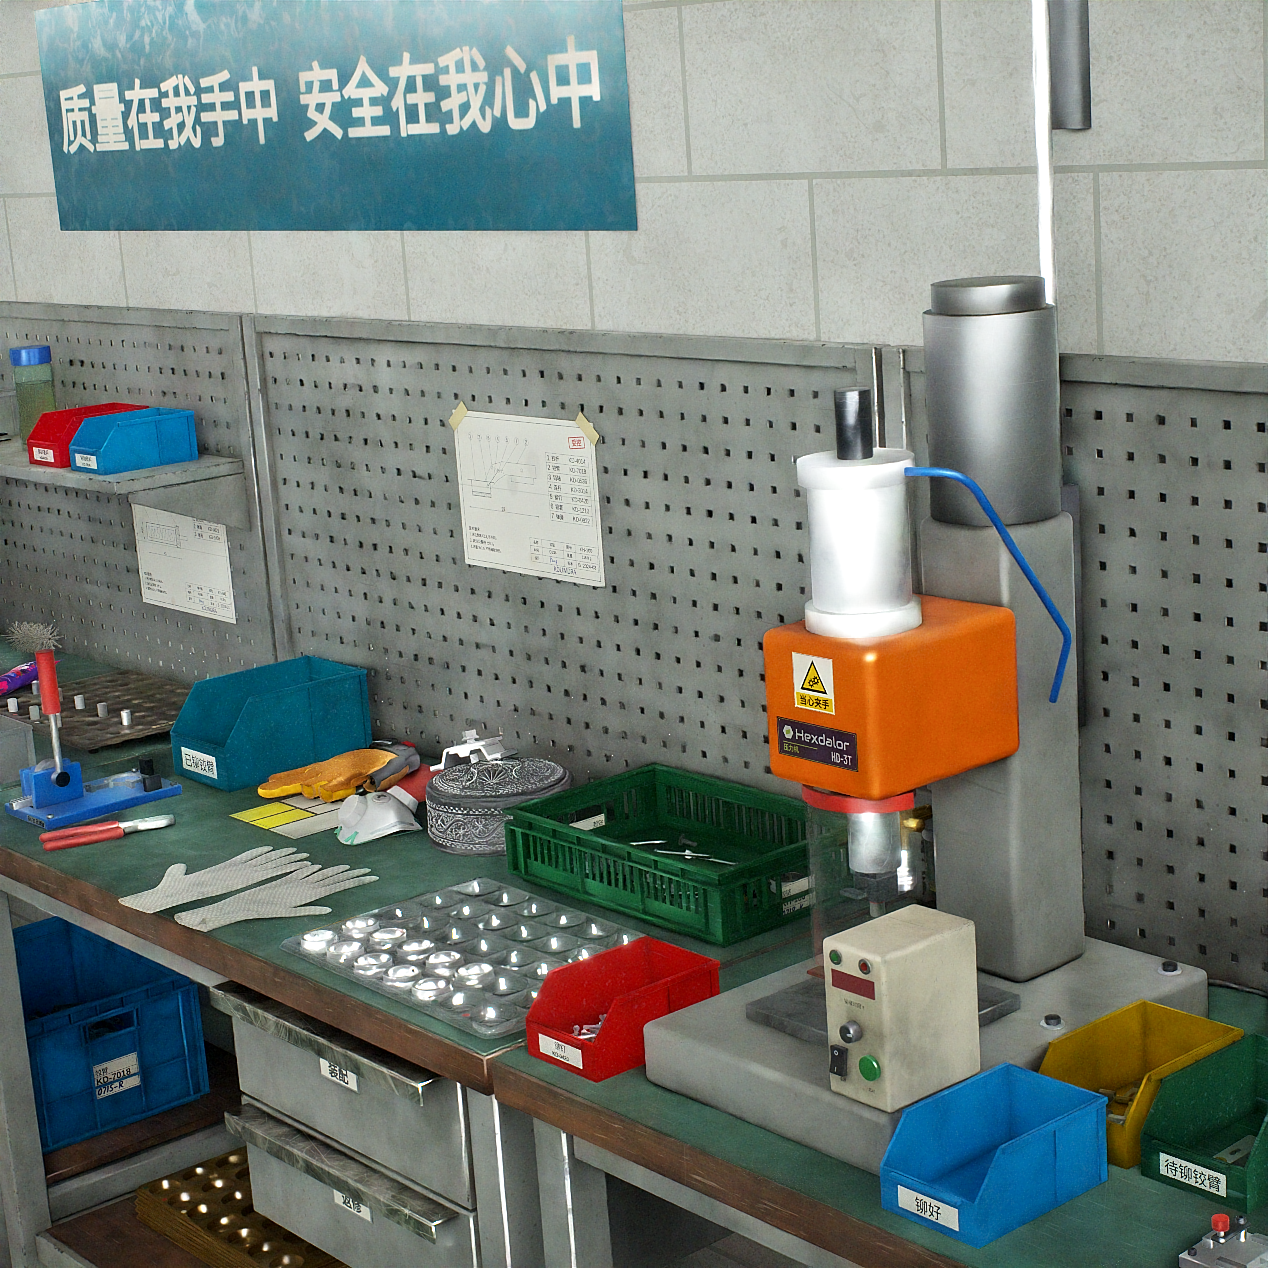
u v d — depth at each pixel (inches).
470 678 128.78
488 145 120.45
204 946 107.33
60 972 161.29
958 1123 78.56
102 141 150.64
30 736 134.70
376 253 130.02
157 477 138.20
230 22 136.54
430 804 116.67
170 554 151.73
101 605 163.60
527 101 117.38
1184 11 87.34
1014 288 83.25
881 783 80.81
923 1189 74.70
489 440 123.10
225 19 136.88
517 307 121.36
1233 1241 72.22
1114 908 96.74
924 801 91.57
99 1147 144.71
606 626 118.73
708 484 112.75
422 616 131.16
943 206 98.12
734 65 105.87
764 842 110.63
